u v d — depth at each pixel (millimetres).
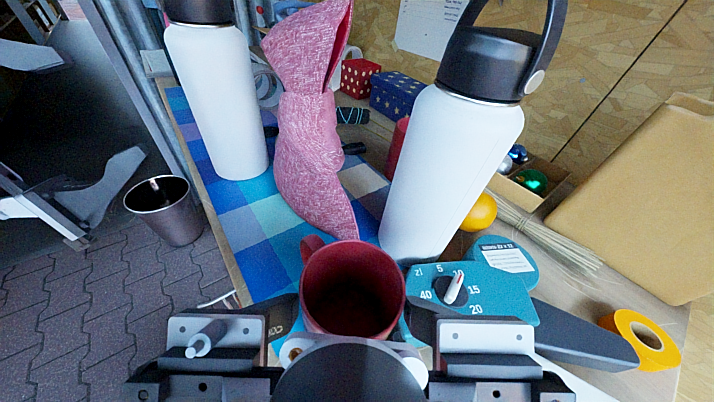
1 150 1651
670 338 246
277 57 238
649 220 286
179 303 1053
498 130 166
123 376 855
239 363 97
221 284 1132
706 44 314
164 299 1058
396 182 247
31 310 976
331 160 267
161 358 97
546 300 287
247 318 106
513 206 410
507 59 144
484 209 310
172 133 1150
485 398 94
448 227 242
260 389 89
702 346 415
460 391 90
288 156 302
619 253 320
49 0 4131
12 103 2033
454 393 89
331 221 299
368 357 72
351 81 674
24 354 873
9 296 1005
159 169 1669
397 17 672
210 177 385
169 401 96
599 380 231
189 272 1159
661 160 263
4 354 867
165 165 1706
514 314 228
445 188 204
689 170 250
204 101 292
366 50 813
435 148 187
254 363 99
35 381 822
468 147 175
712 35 308
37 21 3305
